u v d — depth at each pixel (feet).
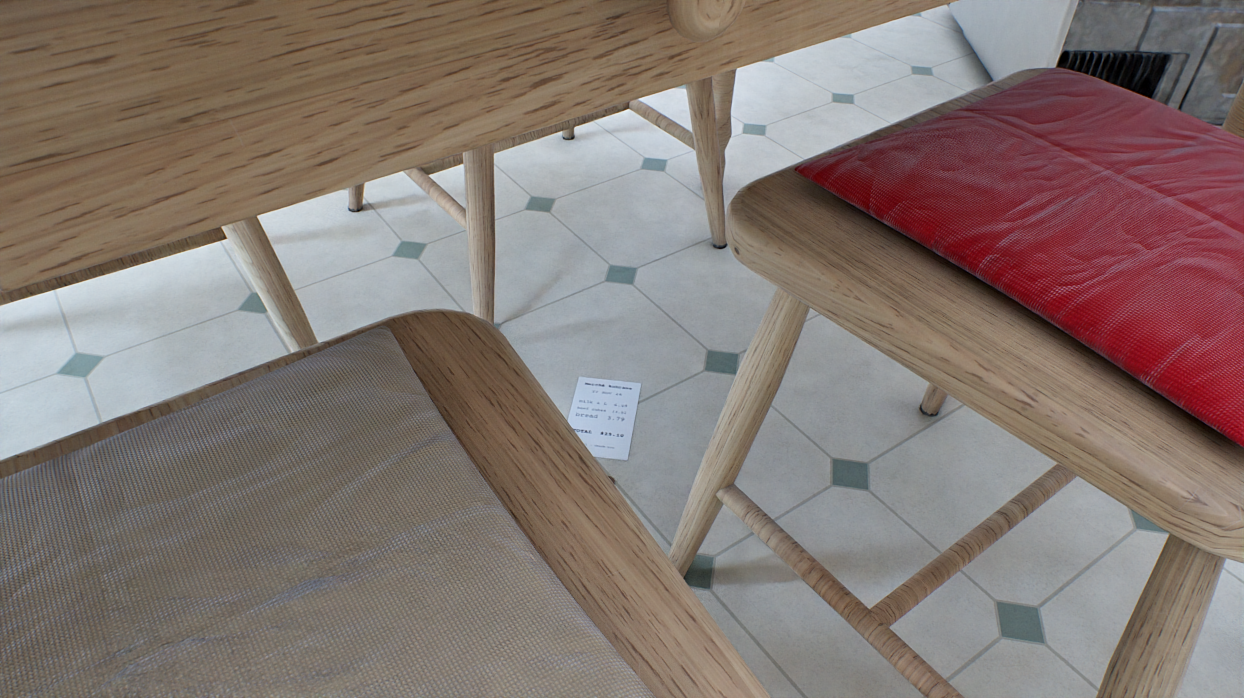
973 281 1.773
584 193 4.787
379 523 1.172
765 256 1.887
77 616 1.060
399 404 1.363
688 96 3.909
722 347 3.851
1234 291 1.568
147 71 0.749
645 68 1.059
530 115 1.001
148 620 1.055
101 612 1.064
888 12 1.257
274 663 1.013
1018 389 1.548
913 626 2.842
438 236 4.468
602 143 5.203
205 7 0.747
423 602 1.085
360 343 1.497
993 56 5.634
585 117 4.300
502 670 1.023
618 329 3.936
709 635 1.180
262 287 3.094
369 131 0.898
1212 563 1.498
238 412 1.334
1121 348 1.527
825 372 3.737
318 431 1.295
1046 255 1.670
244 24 0.773
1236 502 1.357
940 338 1.644
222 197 0.848
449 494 1.229
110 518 1.175
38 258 0.782
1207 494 1.371
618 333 3.916
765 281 4.210
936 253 1.801
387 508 1.192
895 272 1.793
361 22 0.831
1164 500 1.402
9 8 0.670
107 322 3.942
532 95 0.987
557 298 4.099
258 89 0.811
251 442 1.278
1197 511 1.373
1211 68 4.840
